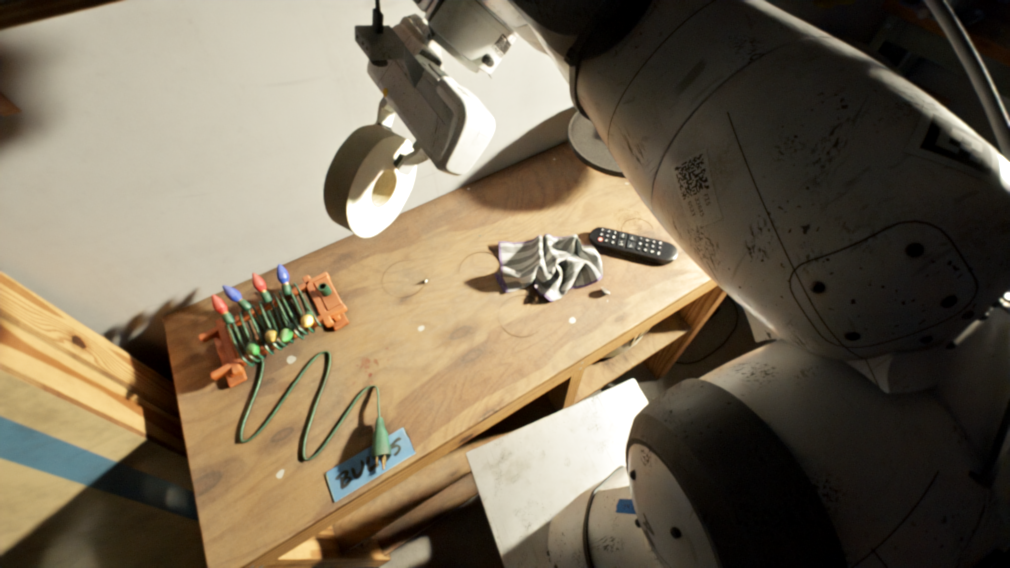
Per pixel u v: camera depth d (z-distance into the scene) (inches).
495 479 31.74
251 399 30.41
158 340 35.70
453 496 54.61
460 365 31.58
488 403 30.01
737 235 6.73
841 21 57.62
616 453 32.61
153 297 32.60
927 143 5.49
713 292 45.21
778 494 5.90
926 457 6.09
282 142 29.35
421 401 30.16
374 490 29.15
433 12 16.68
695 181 7.22
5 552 29.79
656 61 7.72
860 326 5.85
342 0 25.23
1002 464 6.19
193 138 26.27
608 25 7.78
